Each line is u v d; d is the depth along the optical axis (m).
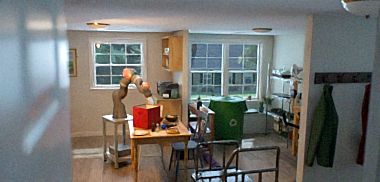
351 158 3.088
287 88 6.647
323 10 2.514
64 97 0.589
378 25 0.943
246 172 2.940
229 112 5.899
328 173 3.050
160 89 6.176
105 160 5.093
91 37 6.239
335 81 2.895
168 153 5.519
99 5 2.392
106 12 2.876
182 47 5.713
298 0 2.015
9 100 0.249
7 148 0.240
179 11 2.719
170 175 4.572
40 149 0.361
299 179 3.035
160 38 6.579
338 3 2.122
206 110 5.303
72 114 6.383
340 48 2.877
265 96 7.351
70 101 6.337
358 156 3.067
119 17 3.351
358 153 3.075
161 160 5.173
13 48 0.264
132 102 6.636
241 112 6.022
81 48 6.240
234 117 5.934
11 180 0.248
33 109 0.351
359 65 2.953
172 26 4.676
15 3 0.274
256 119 6.864
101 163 5.004
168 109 5.821
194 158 4.817
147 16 3.201
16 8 0.298
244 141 6.291
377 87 0.938
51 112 0.456
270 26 4.401
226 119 5.928
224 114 5.920
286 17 3.113
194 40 6.746
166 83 6.187
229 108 5.870
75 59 6.223
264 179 4.476
